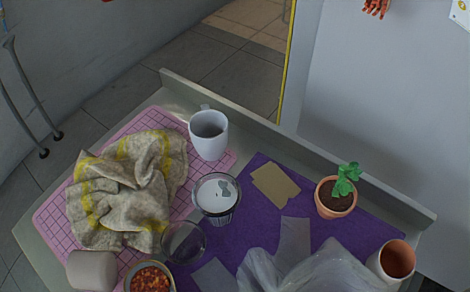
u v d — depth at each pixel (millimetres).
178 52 2335
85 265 447
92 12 1664
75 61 1758
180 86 772
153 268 505
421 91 598
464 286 895
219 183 536
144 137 663
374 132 776
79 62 1791
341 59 688
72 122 1894
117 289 497
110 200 582
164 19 2256
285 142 659
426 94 593
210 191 535
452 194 713
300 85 1086
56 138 1796
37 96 1615
